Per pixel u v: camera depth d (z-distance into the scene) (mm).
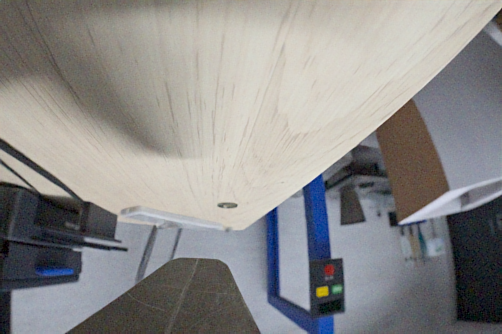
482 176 353
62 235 260
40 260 198
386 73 54
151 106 73
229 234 1690
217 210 252
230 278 77
